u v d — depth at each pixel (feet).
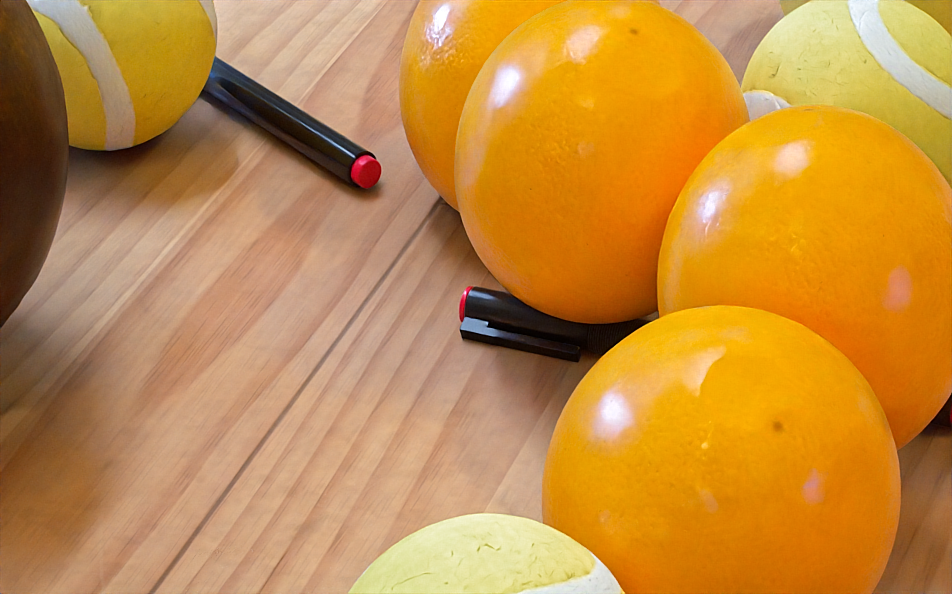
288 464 2.336
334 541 2.242
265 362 2.471
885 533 1.975
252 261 2.620
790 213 2.144
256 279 2.592
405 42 2.628
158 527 2.263
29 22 2.293
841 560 1.940
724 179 2.187
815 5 2.561
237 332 2.514
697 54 2.341
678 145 2.304
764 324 1.985
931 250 2.156
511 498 2.288
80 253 2.639
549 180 2.306
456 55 2.544
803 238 2.136
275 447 2.357
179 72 2.717
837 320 2.132
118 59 2.676
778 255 2.139
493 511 2.273
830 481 1.924
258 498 2.295
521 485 2.303
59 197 2.326
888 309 2.137
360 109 2.878
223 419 2.395
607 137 2.291
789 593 1.932
